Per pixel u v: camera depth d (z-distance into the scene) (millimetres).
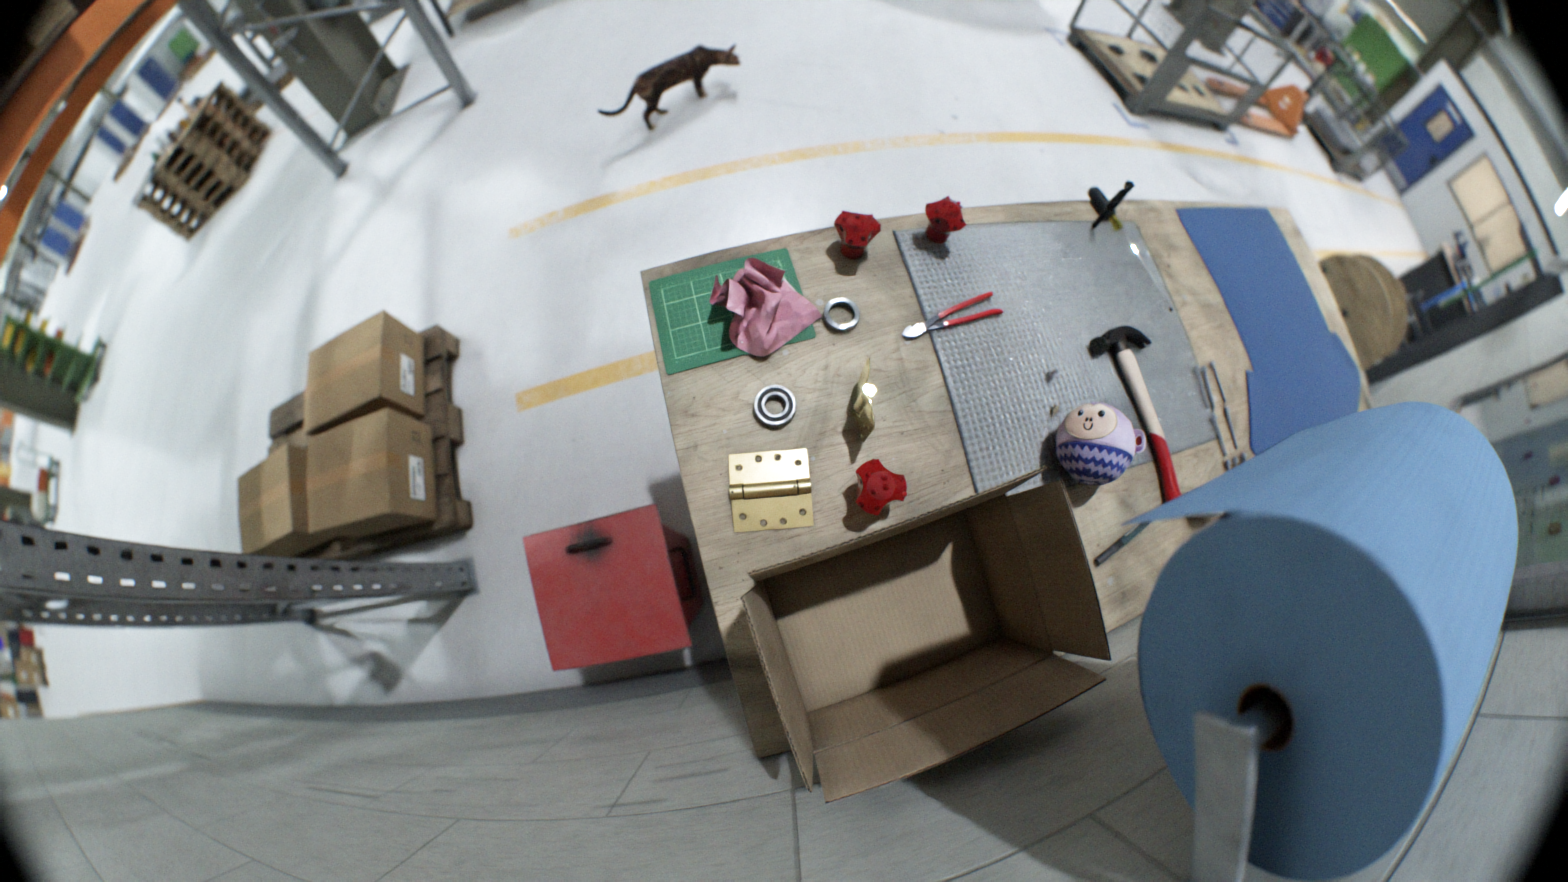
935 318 744
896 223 796
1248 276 791
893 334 752
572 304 1734
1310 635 115
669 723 892
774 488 685
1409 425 122
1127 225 809
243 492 1186
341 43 1592
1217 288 784
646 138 1907
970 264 779
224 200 2093
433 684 1447
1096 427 596
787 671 524
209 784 389
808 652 655
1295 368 744
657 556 1048
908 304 763
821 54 2035
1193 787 183
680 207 1816
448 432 1529
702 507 701
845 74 1996
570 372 1678
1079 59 2120
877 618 663
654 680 1347
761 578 502
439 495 1446
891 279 772
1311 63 2496
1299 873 80
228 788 407
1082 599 441
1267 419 718
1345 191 2109
